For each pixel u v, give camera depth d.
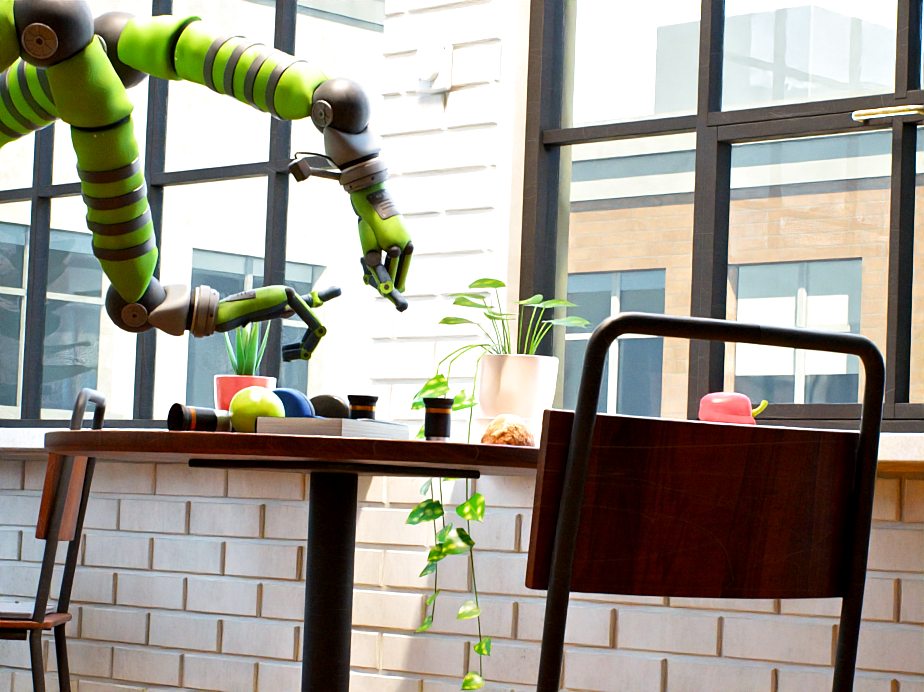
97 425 4.611
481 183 4.400
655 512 2.368
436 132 4.501
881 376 2.495
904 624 3.721
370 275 3.112
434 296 4.475
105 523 5.092
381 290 3.048
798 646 3.846
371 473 2.994
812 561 2.487
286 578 4.688
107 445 2.816
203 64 3.162
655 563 2.373
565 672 4.181
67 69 2.941
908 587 3.710
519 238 4.429
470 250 4.411
